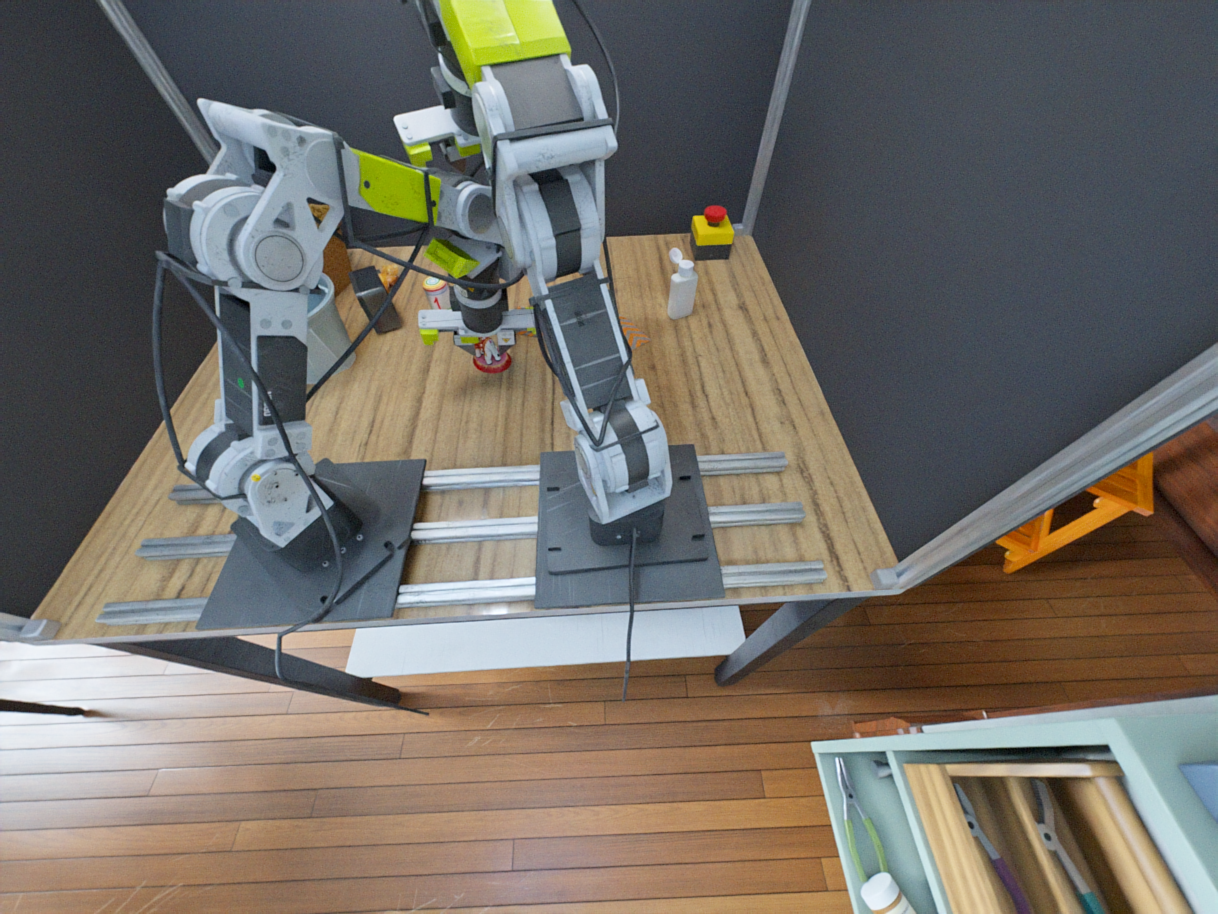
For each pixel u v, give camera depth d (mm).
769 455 574
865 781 864
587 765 1125
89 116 576
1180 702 504
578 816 1068
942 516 439
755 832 1046
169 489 584
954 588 1365
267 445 375
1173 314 256
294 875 1016
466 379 690
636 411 390
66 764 1146
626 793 1092
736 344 725
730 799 1082
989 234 371
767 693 1211
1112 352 287
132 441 606
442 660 1054
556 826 1058
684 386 674
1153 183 262
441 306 760
